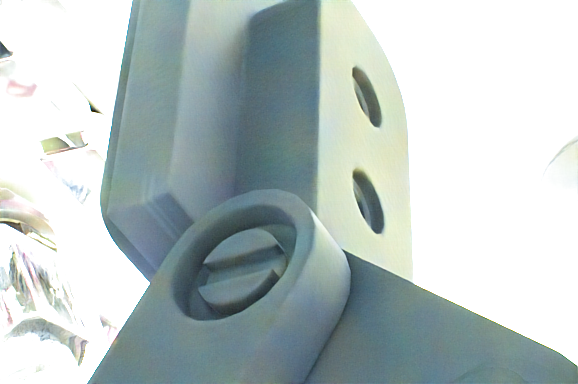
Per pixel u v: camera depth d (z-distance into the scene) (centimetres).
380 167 12.3
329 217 10.9
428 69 43.6
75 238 42.8
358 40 12.9
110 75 36.3
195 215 10.6
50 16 33.7
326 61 12.0
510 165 48.4
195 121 11.1
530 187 49.6
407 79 43.6
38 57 32.4
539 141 47.9
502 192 49.1
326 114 11.6
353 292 10.0
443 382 9.1
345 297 9.9
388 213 12.1
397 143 12.9
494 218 49.9
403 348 9.4
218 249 10.1
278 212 10.1
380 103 12.9
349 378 9.5
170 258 10.3
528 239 51.4
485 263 51.4
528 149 48.2
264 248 9.9
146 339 9.8
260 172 11.3
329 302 9.7
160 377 9.5
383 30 41.9
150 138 10.8
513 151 47.9
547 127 47.6
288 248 10.1
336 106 11.8
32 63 32.1
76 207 42.0
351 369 9.5
